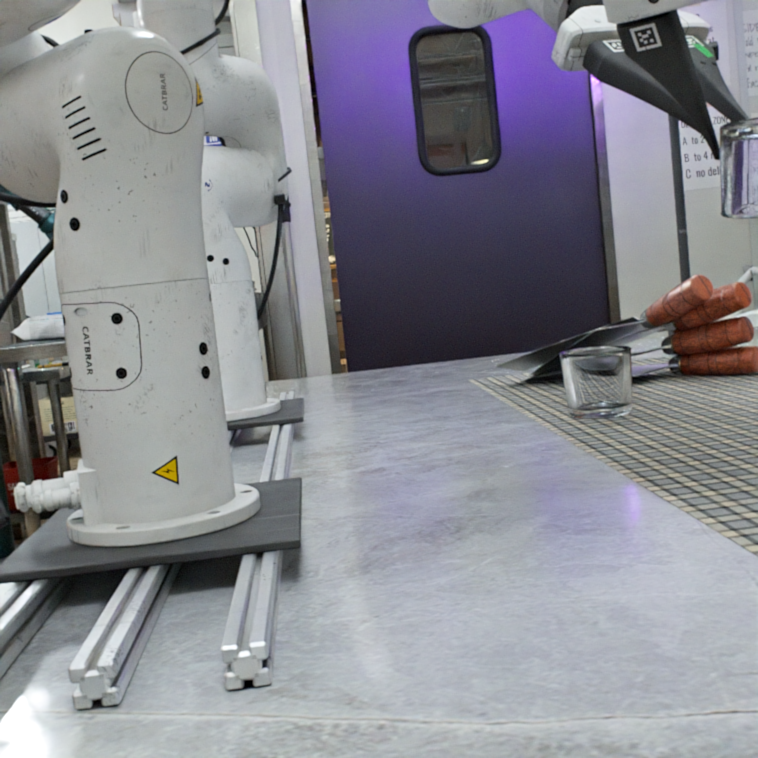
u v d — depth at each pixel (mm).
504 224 3251
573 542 587
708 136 734
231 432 1069
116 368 589
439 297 3263
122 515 601
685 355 1247
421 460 891
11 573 554
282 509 640
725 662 398
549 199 3251
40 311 6618
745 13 3213
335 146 3194
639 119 3229
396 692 404
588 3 854
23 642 500
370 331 3260
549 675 404
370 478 836
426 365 1768
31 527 2845
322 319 3233
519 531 624
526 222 3255
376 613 501
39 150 605
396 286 3251
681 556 539
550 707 375
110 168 573
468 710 380
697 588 486
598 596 491
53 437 6220
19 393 2816
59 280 604
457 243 3248
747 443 809
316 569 589
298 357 3241
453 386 1416
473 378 1489
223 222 1093
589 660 415
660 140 3239
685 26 848
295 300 3165
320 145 11517
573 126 3232
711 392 1099
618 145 3233
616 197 3250
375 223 3226
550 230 3262
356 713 388
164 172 588
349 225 3222
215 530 599
